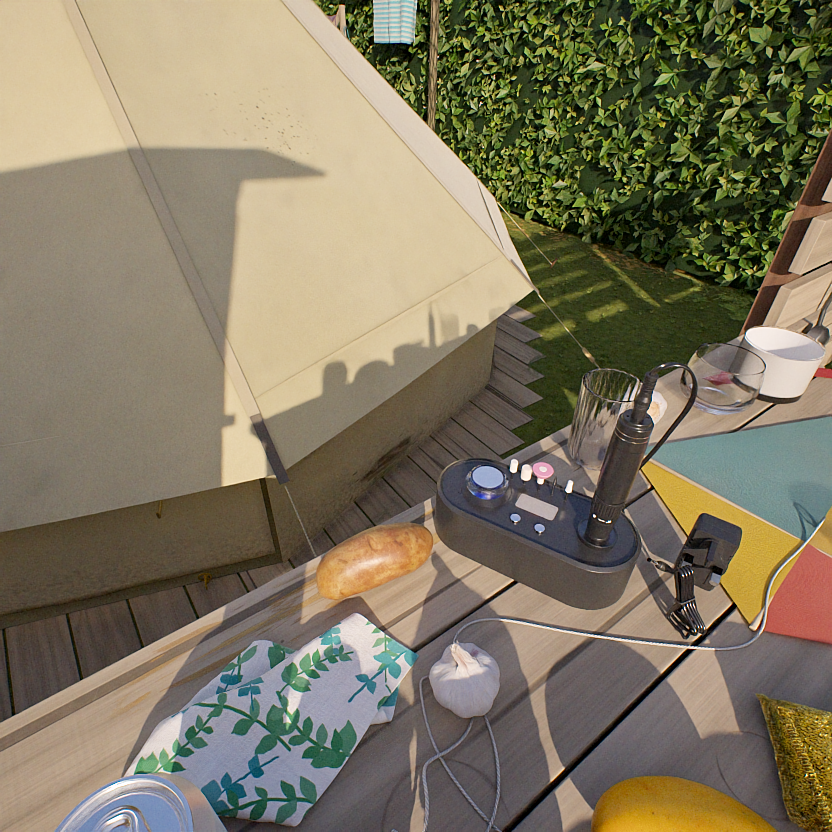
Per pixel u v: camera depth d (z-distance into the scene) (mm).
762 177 2969
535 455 614
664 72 3177
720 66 2886
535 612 450
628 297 3149
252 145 1492
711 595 467
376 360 1472
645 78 3271
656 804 298
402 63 4940
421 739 369
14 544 1227
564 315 2938
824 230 799
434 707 387
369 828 328
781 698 397
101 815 205
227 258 1301
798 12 2622
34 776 347
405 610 450
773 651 427
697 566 446
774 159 2836
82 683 395
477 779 350
